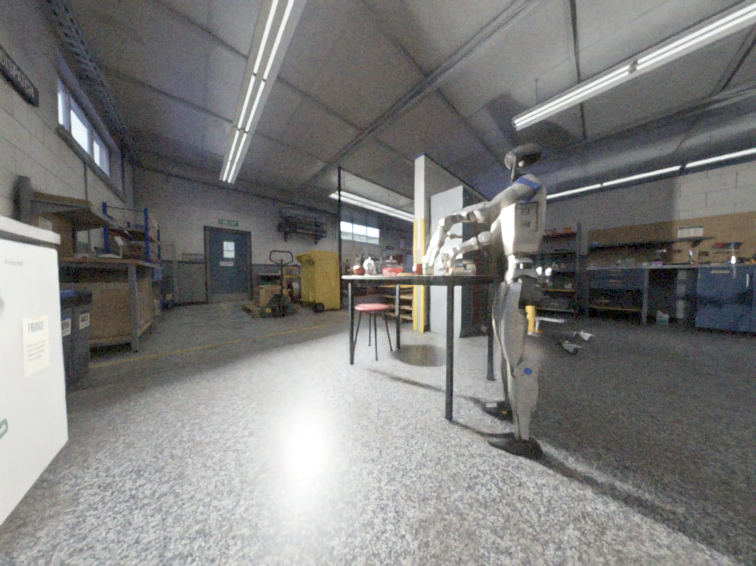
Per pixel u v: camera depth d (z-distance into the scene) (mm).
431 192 2688
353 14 2244
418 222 2645
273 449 846
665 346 2103
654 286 3286
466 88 3134
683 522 592
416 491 680
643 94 3234
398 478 724
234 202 5861
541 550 532
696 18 2280
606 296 3674
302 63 2763
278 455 818
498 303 1029
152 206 4783
